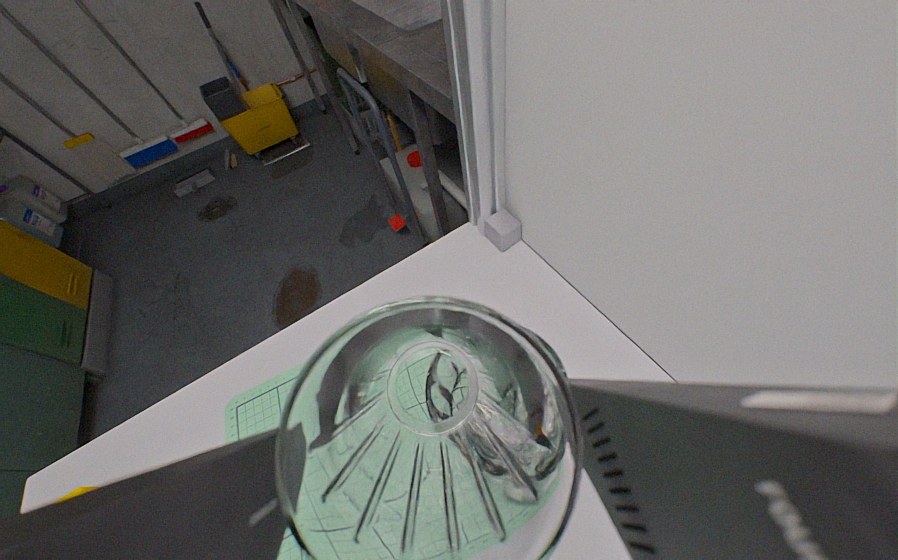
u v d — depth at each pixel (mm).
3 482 929
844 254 160
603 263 328
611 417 71
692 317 265
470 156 384
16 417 1038
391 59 670
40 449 1049
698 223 218
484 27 273
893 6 113
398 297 434
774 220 179
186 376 1343
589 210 304
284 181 2018
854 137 137
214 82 1935
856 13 121
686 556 53
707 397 52
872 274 155
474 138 340
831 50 130
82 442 1220
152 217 2016
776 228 180
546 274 419
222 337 1426
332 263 1573
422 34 712
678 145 202
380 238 1618
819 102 141
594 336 364
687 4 162
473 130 333
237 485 70
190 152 2208
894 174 133
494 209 447
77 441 1206
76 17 1592
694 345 279
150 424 386
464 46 271
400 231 1624
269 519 80
